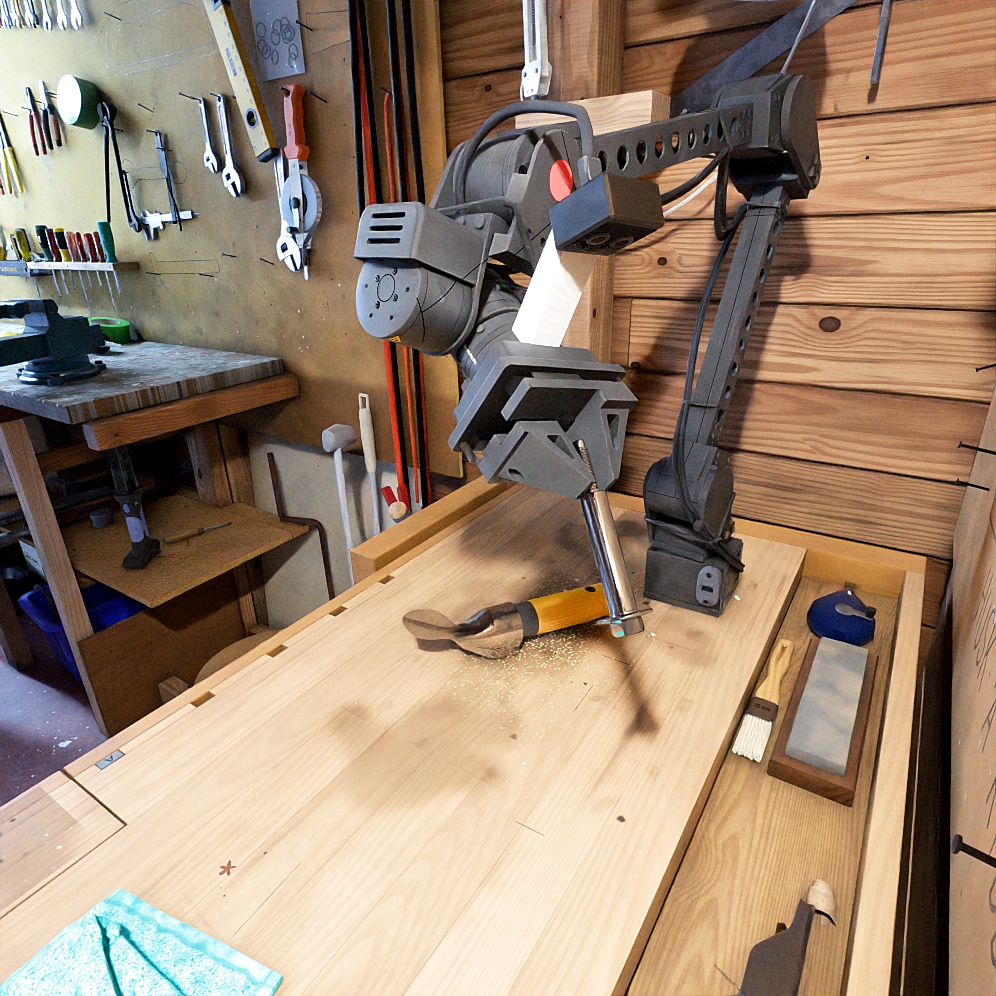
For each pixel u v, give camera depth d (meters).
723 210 0.624
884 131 0.860
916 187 0.861
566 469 0.358
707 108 0.965
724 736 0.594
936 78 0.814
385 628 0.769
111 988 0.374
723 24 0.917
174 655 1.830
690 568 0.766
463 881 0.470
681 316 1.091
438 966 0.417
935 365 0.918
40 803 0.546
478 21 1.109
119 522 1.772
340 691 0.667
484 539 0.977
